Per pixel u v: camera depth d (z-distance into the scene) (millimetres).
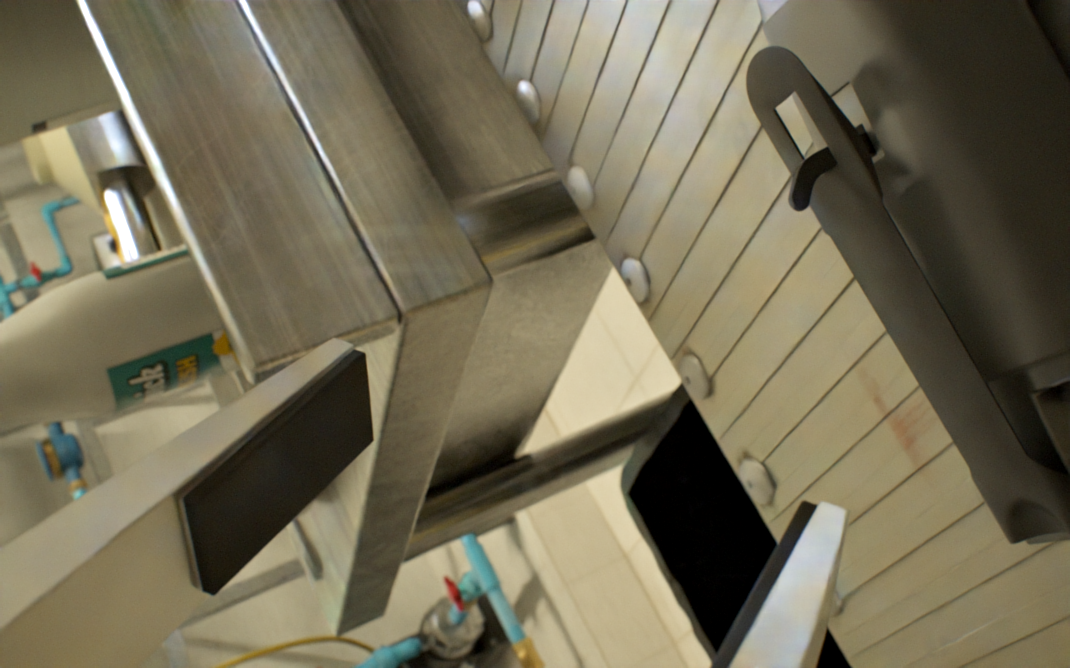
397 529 721
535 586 2786
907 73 235
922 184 238
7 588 122
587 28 416
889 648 383
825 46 249
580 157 452
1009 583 321
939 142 233
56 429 3092
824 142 259
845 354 349
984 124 234
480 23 481
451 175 586
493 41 484
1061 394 232
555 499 2690
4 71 565
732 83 353
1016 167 234
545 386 826
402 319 473
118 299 509
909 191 242
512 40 469
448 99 606
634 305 2222
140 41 501
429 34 622
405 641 3099
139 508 132
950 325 234
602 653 2557
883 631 381
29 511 3447
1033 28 243
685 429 736
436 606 3059
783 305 369
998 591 326
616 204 439
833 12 243
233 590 3060
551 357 781
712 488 814
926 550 348
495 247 521
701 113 371
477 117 604
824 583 124
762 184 356
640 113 404
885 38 236
